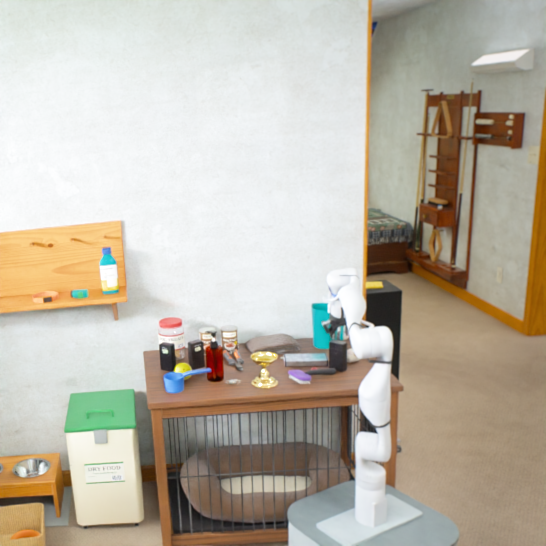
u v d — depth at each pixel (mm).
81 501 2951
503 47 4575
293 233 2934
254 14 2678
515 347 4413
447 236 5622
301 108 2774
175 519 2940
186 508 3010
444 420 3602
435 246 5861
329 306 2491
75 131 2868
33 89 2827
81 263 3025
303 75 2735
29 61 2794
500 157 4726
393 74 6443
